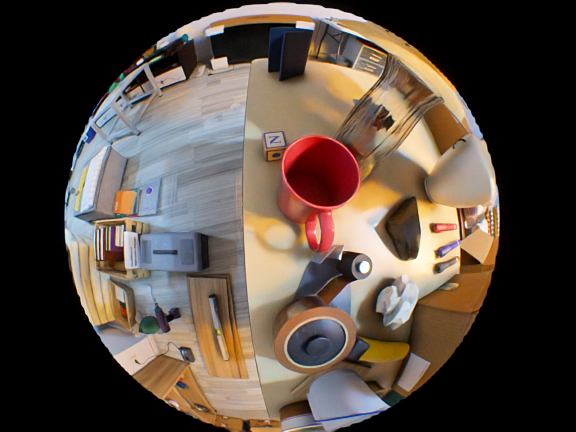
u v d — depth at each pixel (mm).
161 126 1043
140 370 369
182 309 837
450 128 246
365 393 110
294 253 232
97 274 620
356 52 915
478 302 68
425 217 262
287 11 569
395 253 243
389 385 186
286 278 225
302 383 189
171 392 367
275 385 189
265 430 402
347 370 184
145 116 1059
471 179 126
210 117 1078
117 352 274
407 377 150
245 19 626
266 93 282
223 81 1169
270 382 190
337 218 245
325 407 110
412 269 241
